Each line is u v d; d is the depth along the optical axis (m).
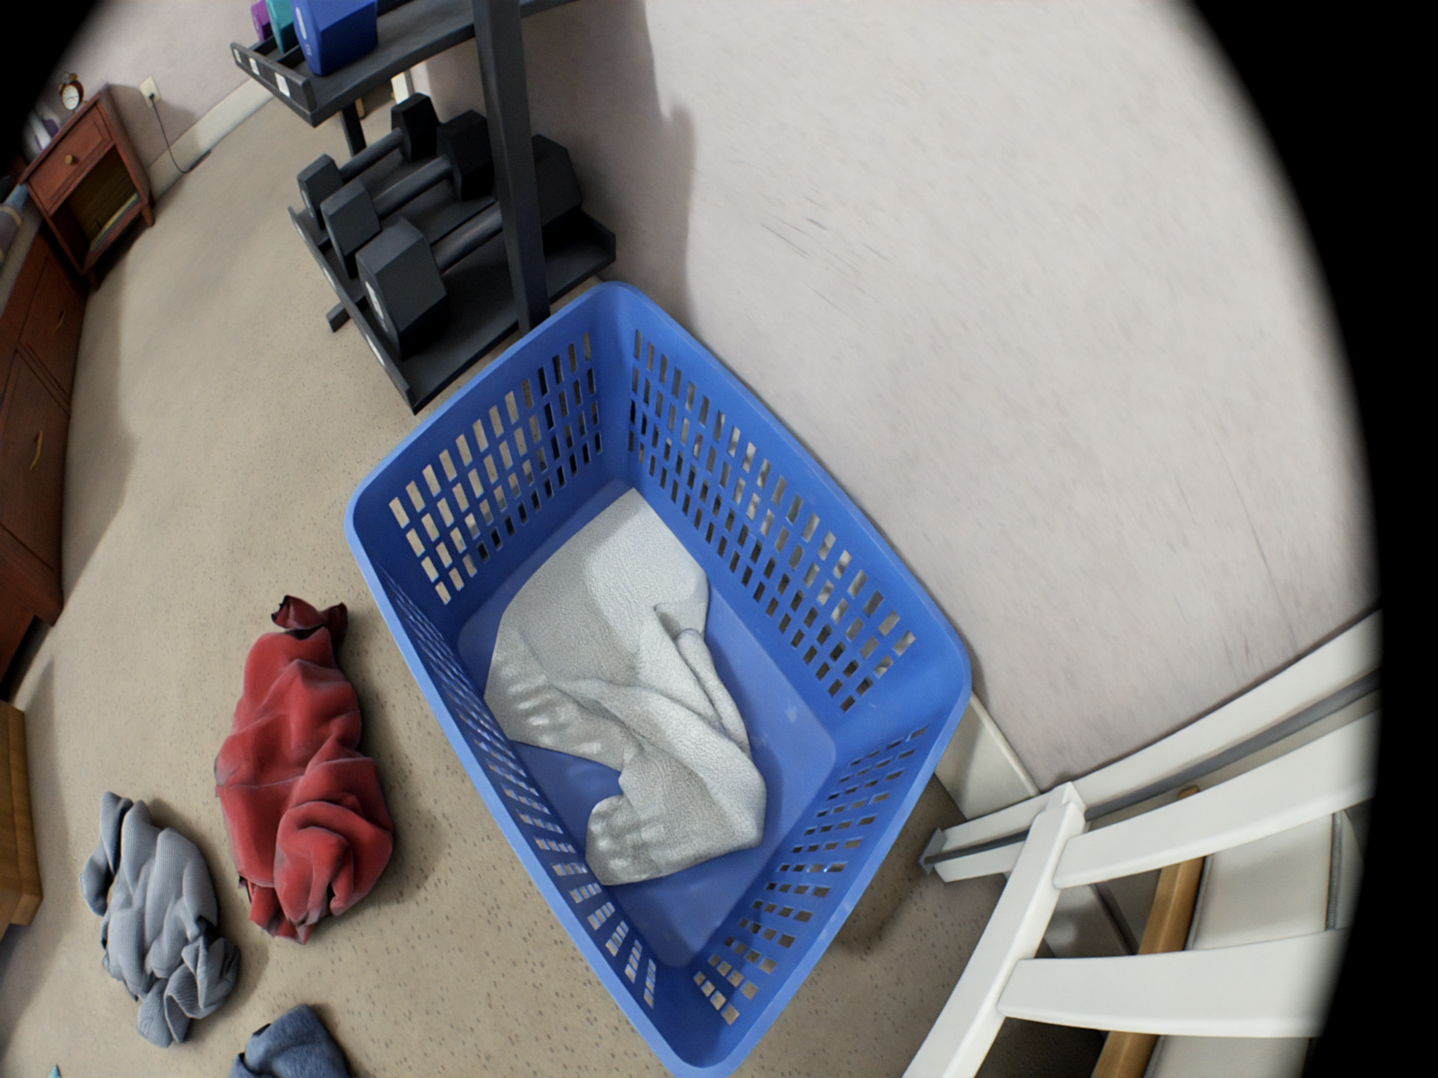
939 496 0.434
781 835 0.608
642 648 0.637
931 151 0.260
